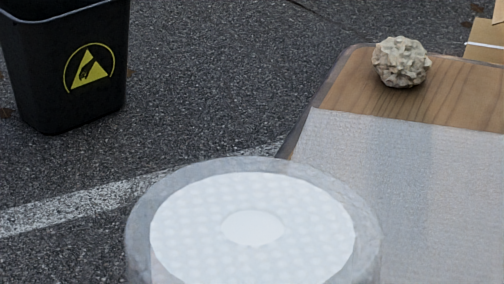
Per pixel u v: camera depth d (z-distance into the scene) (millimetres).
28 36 2439
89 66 2599
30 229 2290
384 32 3241
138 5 3391
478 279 1051
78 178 2475
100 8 2526
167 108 2785
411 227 1128
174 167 2526
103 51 2608
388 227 1127
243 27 3254
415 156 1258
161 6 3388
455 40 3199
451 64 1481
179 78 2941
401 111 1357
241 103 2818
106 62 2636
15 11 2624
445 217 1146
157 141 2633
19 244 2241
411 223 1135
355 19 3325
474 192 1191
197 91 2874
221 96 2851
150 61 3032
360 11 3382
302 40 3178
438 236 1114
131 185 2453
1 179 2465
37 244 2242
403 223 1134
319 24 3285
